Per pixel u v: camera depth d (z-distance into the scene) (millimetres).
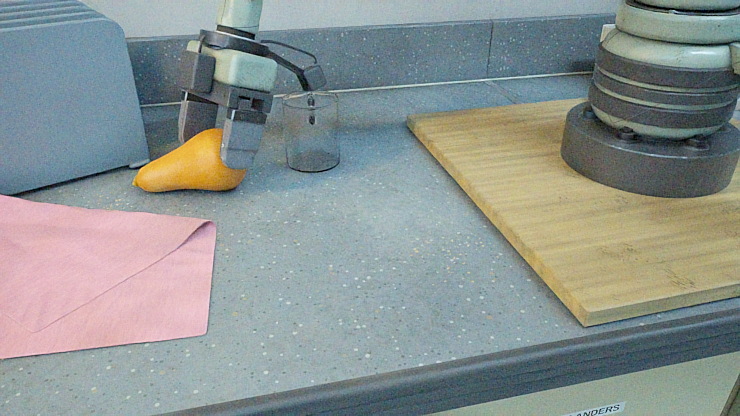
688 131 541
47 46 550
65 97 578
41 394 361
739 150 551
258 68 542
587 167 588
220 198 591
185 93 591
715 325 422
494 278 469
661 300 421
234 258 495
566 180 588
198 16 821
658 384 493
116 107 613
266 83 554
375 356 391
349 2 862
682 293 425
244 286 460
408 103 854
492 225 543
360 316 427
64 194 599
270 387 366
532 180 588
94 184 619
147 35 817
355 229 537
